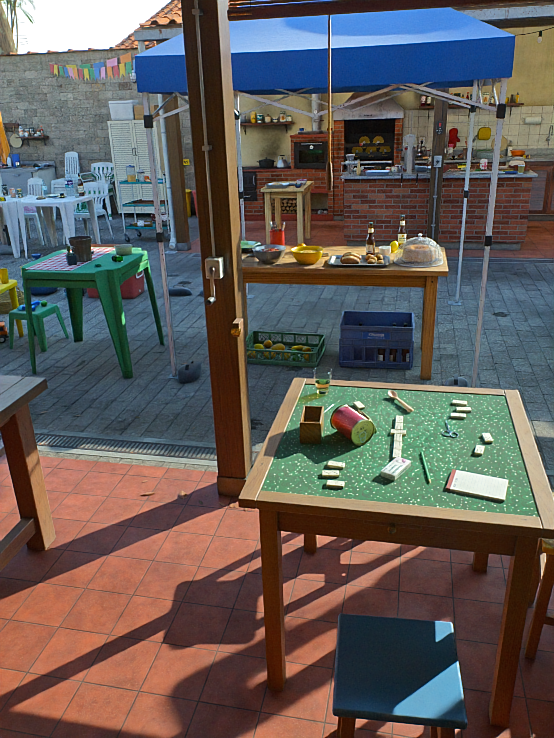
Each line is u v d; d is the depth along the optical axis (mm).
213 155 2395
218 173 2418
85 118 10810
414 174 7525
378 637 1604
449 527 1573
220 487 2991
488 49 3190
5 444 2481
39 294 6430
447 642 1582
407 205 7699
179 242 8209
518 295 5908
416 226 7773
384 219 7821
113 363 4631
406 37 3316
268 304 5893
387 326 4596
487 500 1639
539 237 8323
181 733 1866
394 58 3297
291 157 9725
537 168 9085
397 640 1593
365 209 7822
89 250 4319
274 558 1787
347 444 1932
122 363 4316
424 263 3937
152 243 8772
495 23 6557
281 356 4543
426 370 4160
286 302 5933
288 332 4812
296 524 1742
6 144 8109
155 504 2955
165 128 7719
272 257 4107
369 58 3320
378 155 9484
